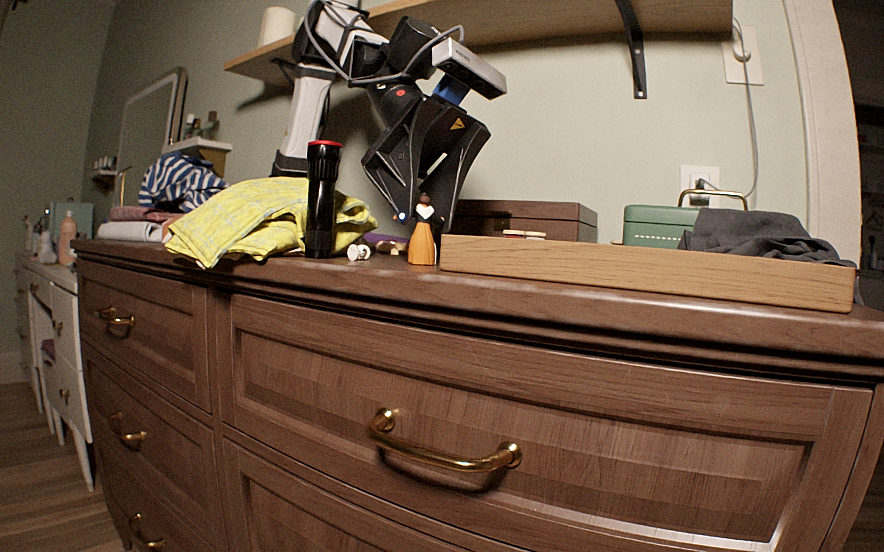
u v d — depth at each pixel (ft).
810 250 1.136
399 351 1.266
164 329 2.044
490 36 2.622
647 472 0.909
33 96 6.129
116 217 3.052
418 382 1.267
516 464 1.076
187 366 1.971
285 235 1.565
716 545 0.804
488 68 1.483
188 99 4.843
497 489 1.143
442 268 1.269
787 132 1.831
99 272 2.608
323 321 1.418
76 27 6.508
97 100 7.074
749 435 0.784
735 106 1.987
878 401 0.601
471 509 1.157
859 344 0.602
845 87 1.543
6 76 5.517
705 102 2.082
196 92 4.739
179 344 1.960
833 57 1.555
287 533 1.609
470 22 2.445
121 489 2.771
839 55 1.529
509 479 1.112
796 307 0.746
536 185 2.669
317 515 1.498
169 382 2.046
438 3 2.230
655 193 2.289
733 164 2.030
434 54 1.397
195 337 1.861
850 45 5.790
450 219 1.568
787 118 1.821
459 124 1.552
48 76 6.297
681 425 0.872
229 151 4.318
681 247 1.625
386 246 2.378
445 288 1.119
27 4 5.407
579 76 2.474
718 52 1.998
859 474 0.611
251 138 4.113
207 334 1.816
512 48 2.691
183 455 2.043
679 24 2.009
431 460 1.045
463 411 1.180
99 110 6.938
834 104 1.602
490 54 2.777
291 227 1.595
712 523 0.823
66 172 7.070
